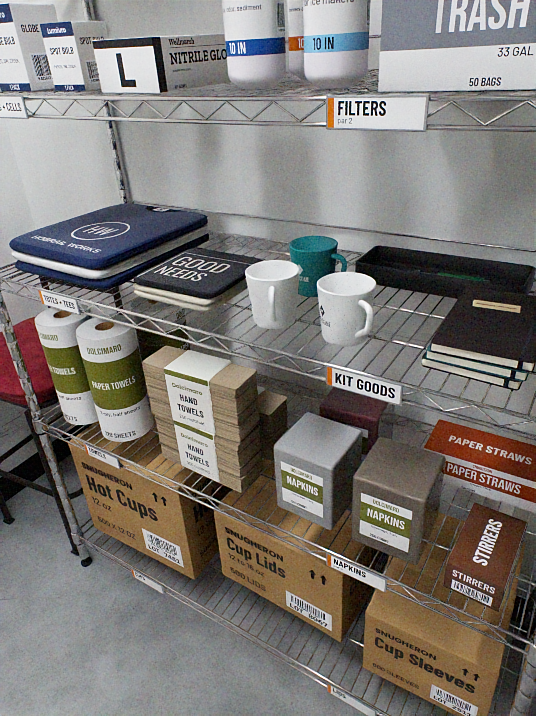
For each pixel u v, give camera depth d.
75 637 1.466
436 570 1.189
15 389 1.414
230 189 1.289
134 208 1.349
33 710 1.313
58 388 1.311
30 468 1.980
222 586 1.575
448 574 0.888
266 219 1.273
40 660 1.417
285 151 1.166
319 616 1.265
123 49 0.768
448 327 0.764
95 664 1.399
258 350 1.487
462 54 0.548
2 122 1.607
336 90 0.670
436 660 1.068
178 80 0.789
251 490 1.374
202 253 1.118
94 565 1.665
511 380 0.694
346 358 1.336
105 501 1.488
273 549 1.250
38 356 1.516
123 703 1.313
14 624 1.510
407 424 1.287
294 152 1.156
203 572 1.620
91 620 1.506
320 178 1.151
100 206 1.560
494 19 0.522
